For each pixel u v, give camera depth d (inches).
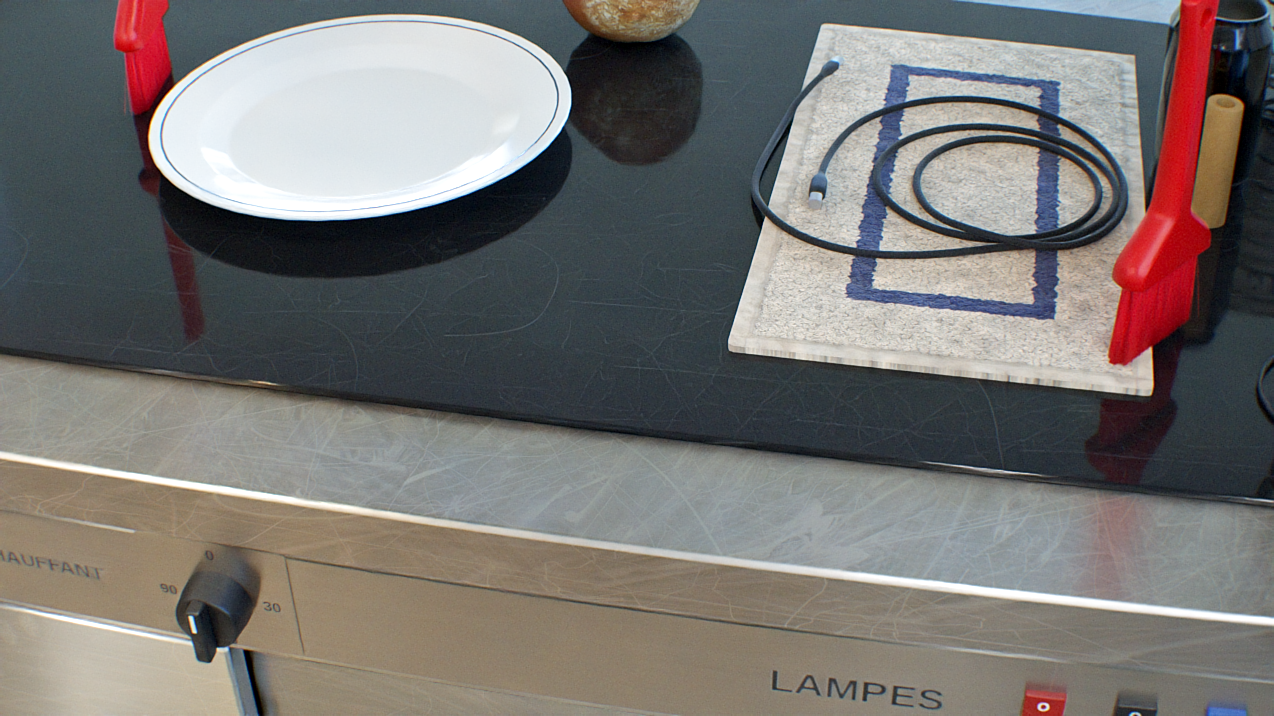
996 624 31.39
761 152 43.33
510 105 44.60
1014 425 34.48
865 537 32.25
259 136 44.18
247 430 35.14
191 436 35.01
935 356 36.10
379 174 42.43
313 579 34.73
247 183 41.88
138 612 36.63
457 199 41.81
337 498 33.41
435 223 40.96
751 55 47.64
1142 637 30.86
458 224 40.90
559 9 50.26
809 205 40.66
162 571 35.63
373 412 35.56
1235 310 37.53
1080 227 40.04
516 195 41.89
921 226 40.01
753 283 38.38
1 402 36.02
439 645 35.03
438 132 44.04
